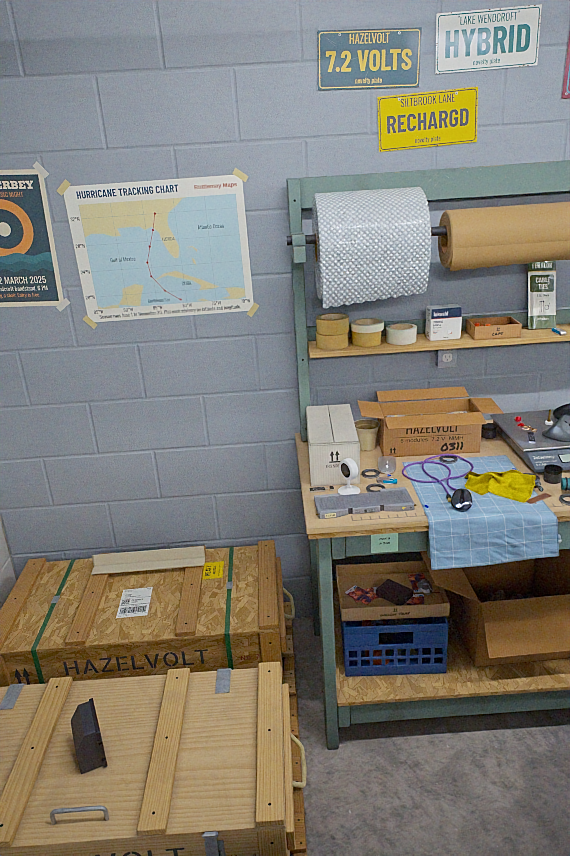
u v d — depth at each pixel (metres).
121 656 2.092
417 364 2.326
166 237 2.117
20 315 2.197
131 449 2.406
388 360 2.316
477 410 2.125
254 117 1.994
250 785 1.560
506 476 1.951
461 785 1.995
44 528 2.520
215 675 1.892
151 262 2.146
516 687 2.075
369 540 1.837
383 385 2.351
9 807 1.525
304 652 2.552
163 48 1.913
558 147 2.066
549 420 2.166
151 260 2.143
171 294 2.189
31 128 1.980
